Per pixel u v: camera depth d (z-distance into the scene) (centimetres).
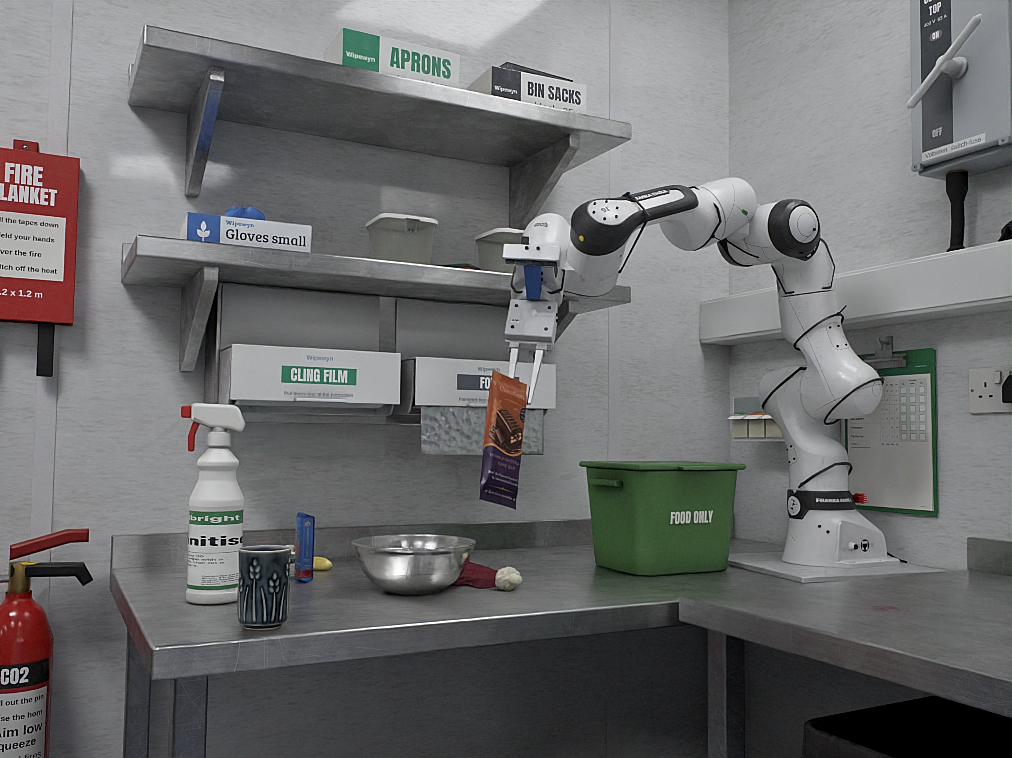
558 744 207.2
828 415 172.3
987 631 112.7
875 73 197.2
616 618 133.6
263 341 168.1
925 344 183.5
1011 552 160.0
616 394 218.8
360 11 193.7
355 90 162.6
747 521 227.5
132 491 168.6
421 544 153.9
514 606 132.3
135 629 121.1
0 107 161.6
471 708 197.8
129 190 170.8
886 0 195.3
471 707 197.8
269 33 184.5
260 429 179.9
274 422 171.2
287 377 157.6
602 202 149.4
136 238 142.9
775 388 180.6
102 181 168.8
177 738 108.0
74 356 165.2
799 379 176.6
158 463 170.9
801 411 177.2
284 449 181.9
